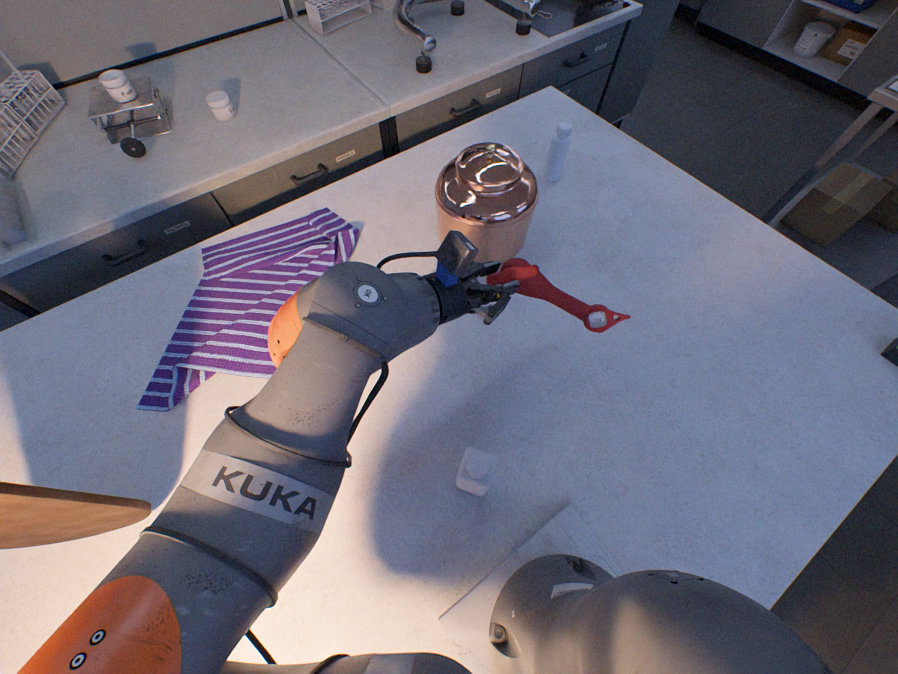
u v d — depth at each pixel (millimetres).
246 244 962
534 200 770
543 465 699
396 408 754
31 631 587
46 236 946
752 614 249
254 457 318
